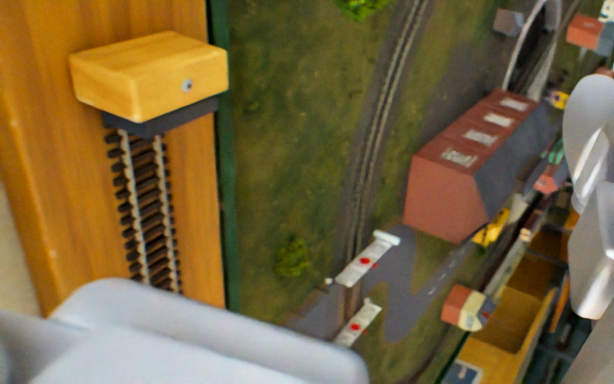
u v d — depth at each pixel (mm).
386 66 542
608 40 1315
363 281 677
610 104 150
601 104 150
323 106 464
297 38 402
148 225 306
